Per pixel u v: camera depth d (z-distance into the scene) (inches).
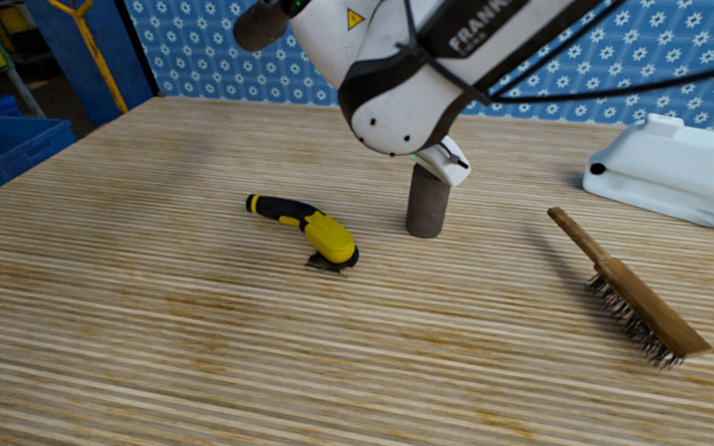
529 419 15.16
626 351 17.59
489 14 6.97
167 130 37.79
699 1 30.09
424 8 10.24
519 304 19.85
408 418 15.22
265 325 18.89
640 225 25.10
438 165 16.19
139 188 29.17
